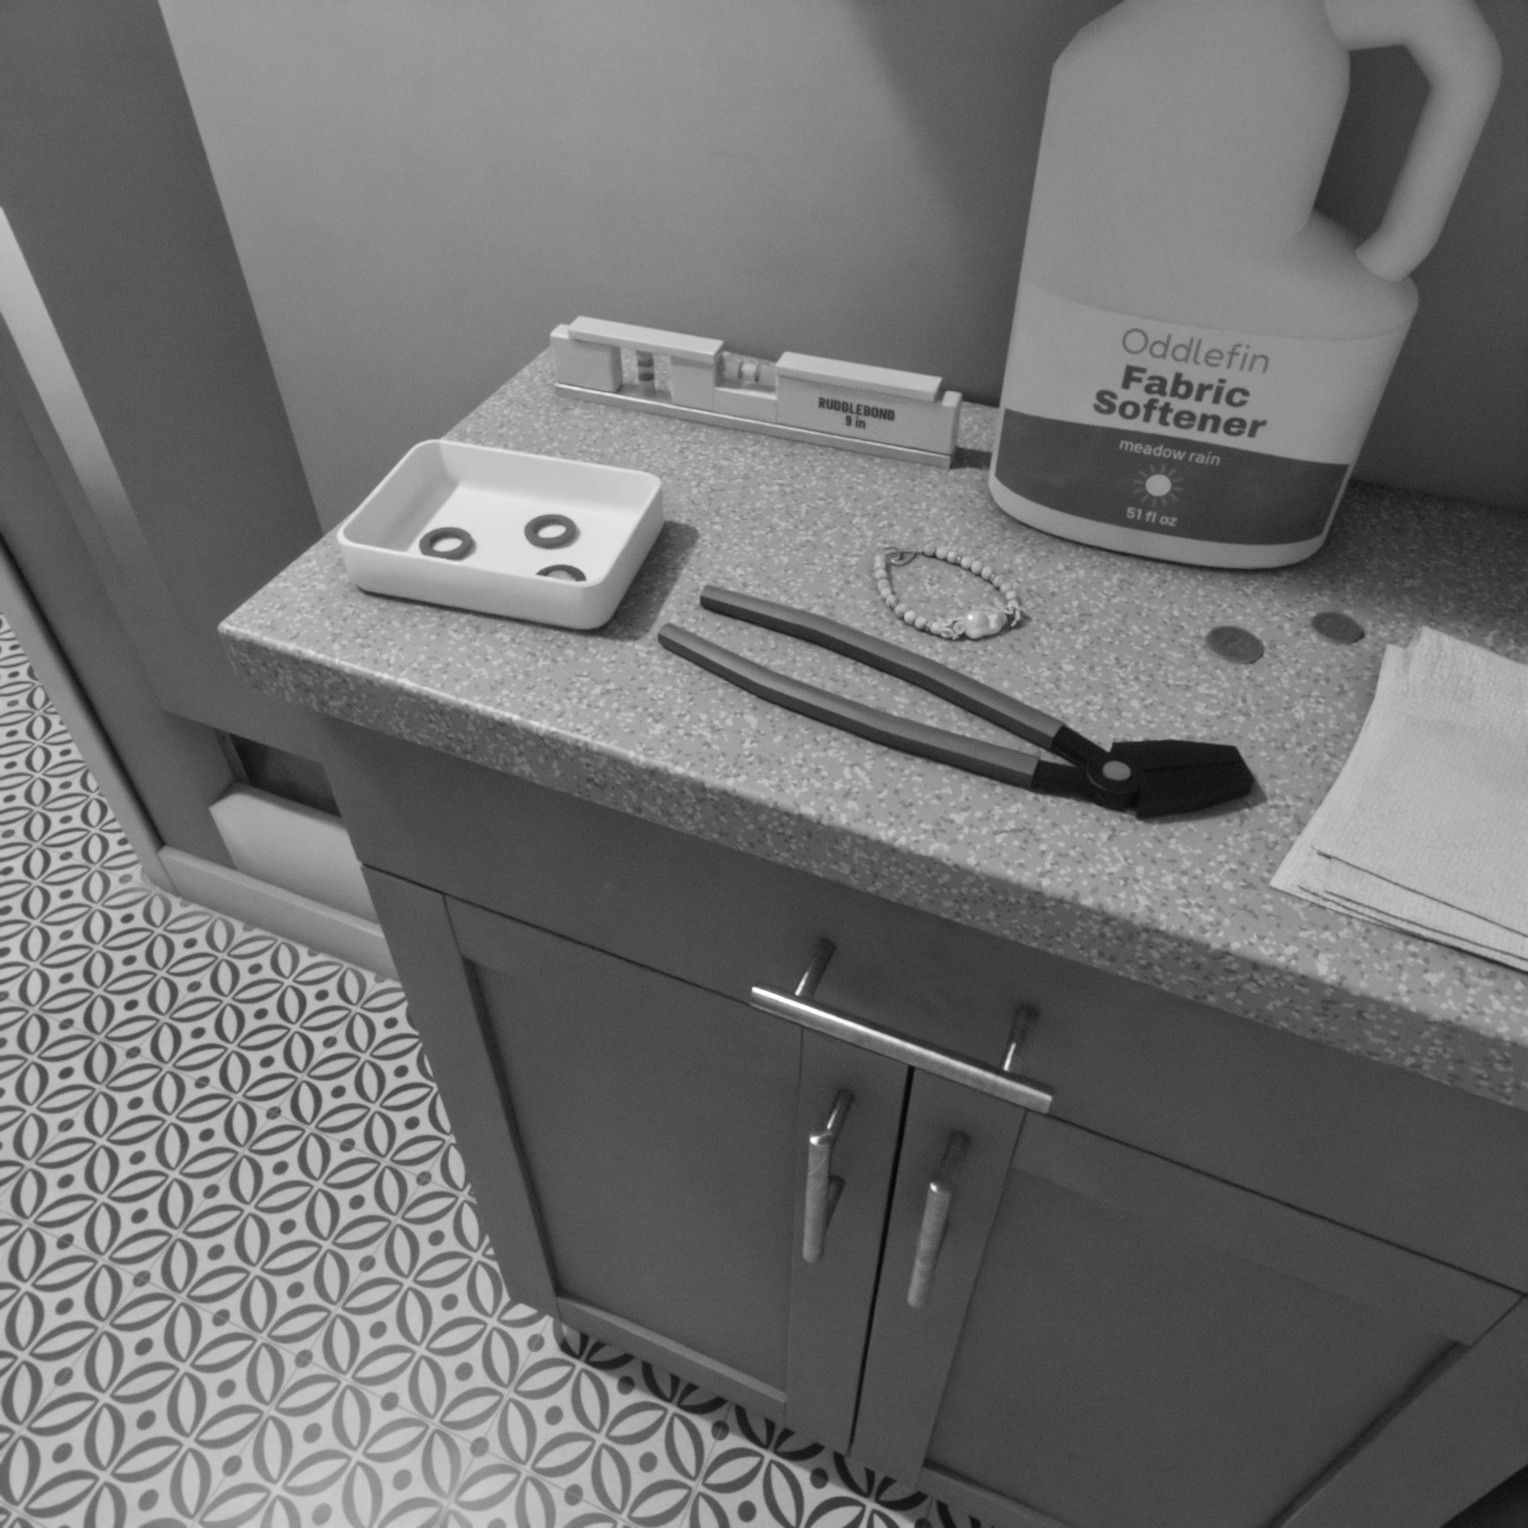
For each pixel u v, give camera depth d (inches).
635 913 24.67
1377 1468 27.31
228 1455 45.13
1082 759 19.43
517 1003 30.05
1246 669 21.39
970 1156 25.65
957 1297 30.22
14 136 34.49
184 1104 54.88
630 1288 40.12
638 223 28.55
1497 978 16.90
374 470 37.47
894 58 24.10
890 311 27.49
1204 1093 21.20
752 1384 40.84
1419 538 24.12
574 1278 41.67
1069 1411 32.67
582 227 29.21
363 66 28.79
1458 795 18.88
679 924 24.30
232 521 41.87
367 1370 47.11
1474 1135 19.23
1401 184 19.56
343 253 32.55
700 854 22.48
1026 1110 23.78
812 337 28.67
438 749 21.86
